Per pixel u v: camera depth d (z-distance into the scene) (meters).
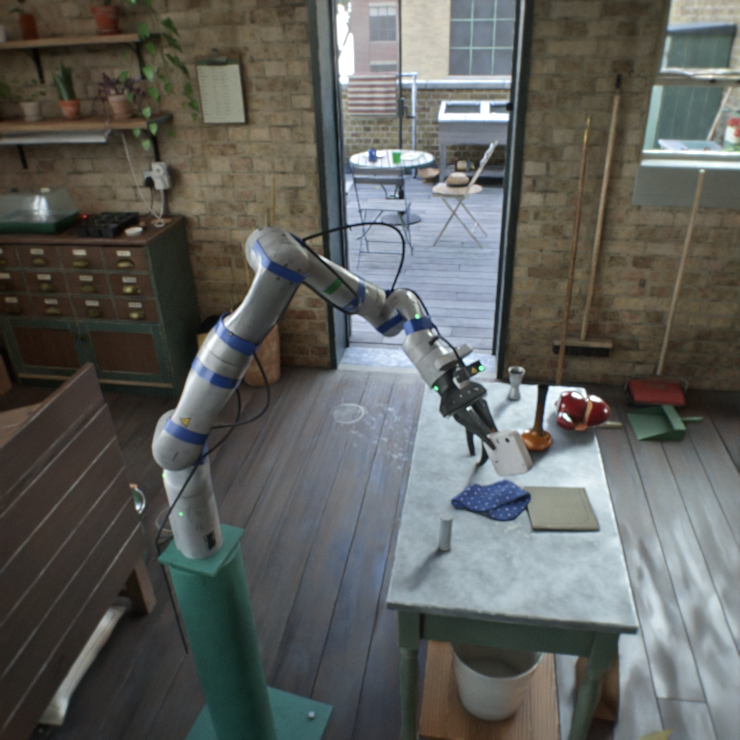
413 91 7.276
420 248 5.522
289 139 3.101
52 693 1.634
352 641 2.095
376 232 5.951
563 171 2.968
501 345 3.454
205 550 1.337
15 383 3.654
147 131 3.198
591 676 1.344
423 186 7.462
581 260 3.159
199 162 3.235
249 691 1.557
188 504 1.268
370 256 5.374
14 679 1.485
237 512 2.660
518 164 2.976
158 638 2.118
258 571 2.373
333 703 1.903
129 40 2.784
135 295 3.181
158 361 3.360
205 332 3.578
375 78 7.265
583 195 3.003
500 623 1.318
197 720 1.847
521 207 3.086
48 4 2.959
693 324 3.226
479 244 5.470
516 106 2.870
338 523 2.589
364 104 7.424
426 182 7.619
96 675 1.996
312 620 2.173
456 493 1.564
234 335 1.092
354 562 2.402
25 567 1.513
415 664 1.429
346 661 2.029
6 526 1.442
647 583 2.268
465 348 1.213
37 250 3.144
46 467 1.579
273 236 1.058
